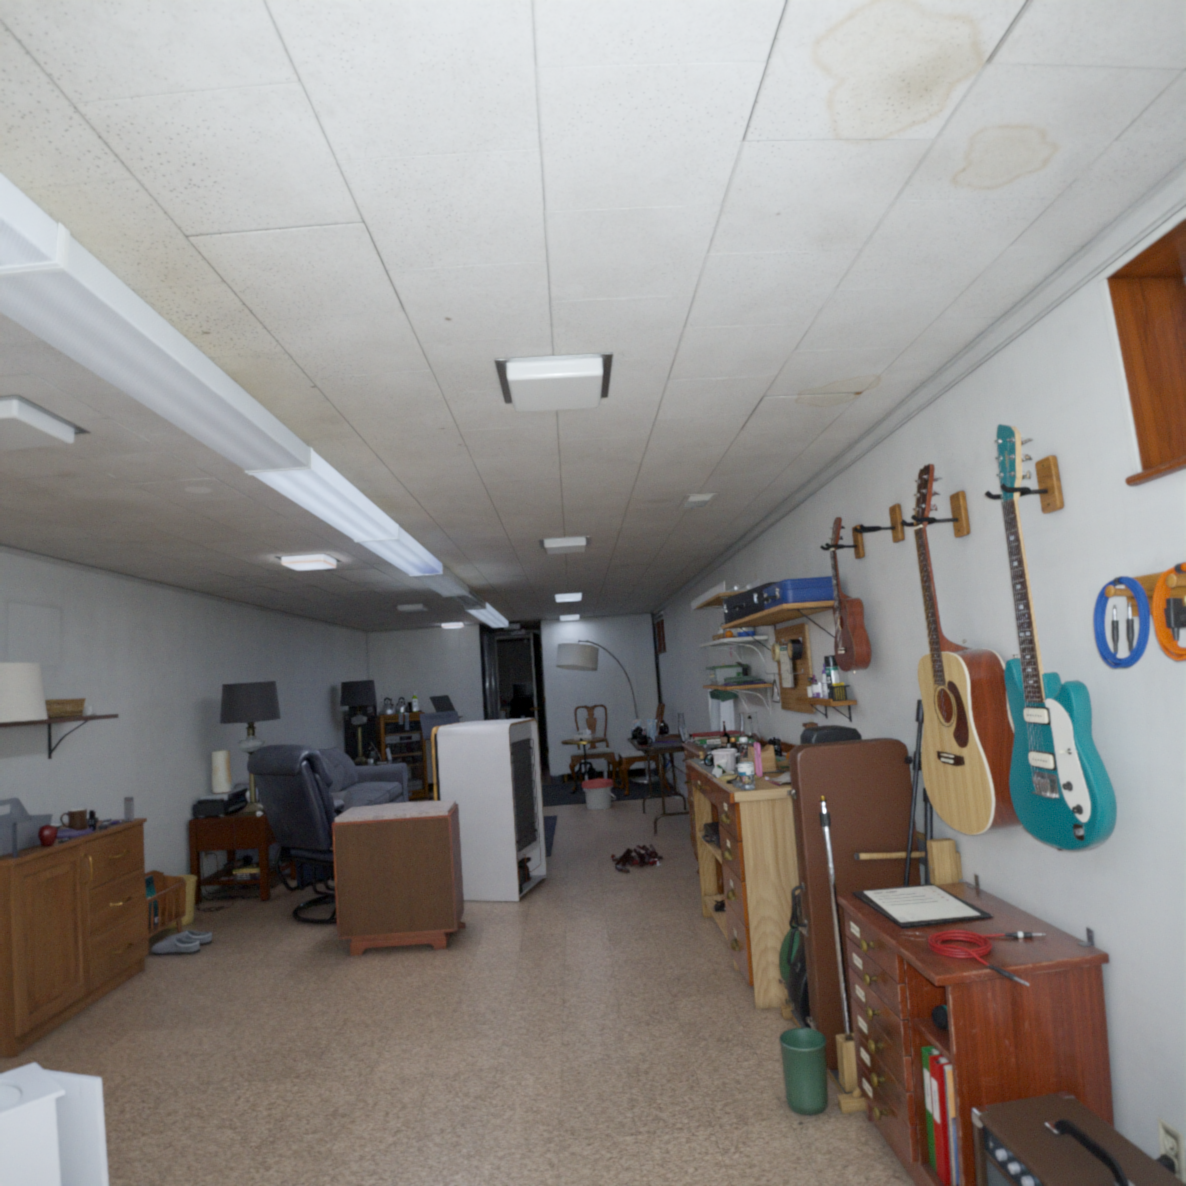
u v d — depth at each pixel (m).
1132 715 1.472
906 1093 1.744
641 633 9.854
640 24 0.889
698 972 3.255
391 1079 2.490
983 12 0.884
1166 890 1.392
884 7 0.875
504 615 8.877
